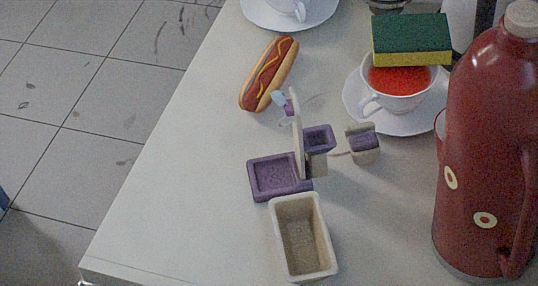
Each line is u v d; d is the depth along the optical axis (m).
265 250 0.973
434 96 1.104
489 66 0.726
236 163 1.070
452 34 1.120
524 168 0.723
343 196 1.016
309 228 0.976
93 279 0.992
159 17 2.643
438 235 0.908
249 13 1.253
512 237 0.838
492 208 0.807
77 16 2.692
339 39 1.216
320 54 1.197
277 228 0.950
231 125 1.118
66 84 2.469
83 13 2.700
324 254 0.930
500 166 0.761
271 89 1.118
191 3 2.676
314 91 1.147
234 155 1.080
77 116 2.369
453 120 0.778
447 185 0.840
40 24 2.684
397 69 1.090
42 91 2.458
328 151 1.001
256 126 1.112
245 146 1.089
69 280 1.982
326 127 1.012
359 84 1.130
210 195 1.038
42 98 2.437
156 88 2.417
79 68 2.513
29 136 2.333
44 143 2.308
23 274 2.005
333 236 0.977
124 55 2.533
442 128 1.029
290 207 0.979
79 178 2.206
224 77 1.184
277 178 1.038
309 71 1.175
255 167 1.053
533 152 0.724
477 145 0.759
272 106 1.135
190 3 2.677
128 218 1.026
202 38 2.550
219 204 1.027
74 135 2.318
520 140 0.732
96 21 2.663
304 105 1.130
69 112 2.384
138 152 2.250
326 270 0.904
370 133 1.030
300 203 0.979
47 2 2.764
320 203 0.968
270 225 0.997
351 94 1.116
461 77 0.756
